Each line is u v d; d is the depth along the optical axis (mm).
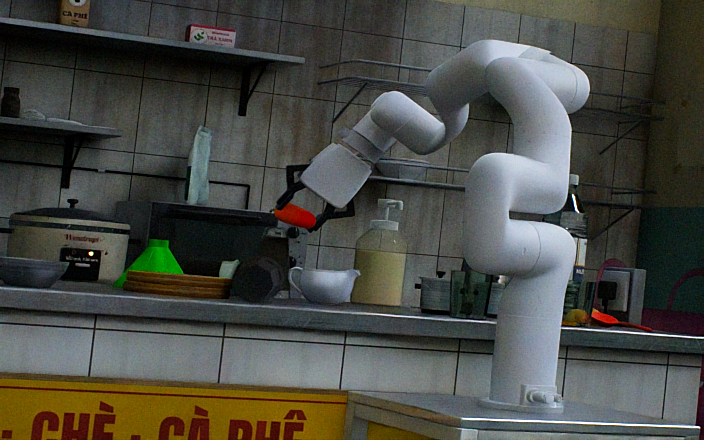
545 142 2361
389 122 2726
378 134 2797
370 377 2542
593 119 5231
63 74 4560
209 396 2431
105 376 2378
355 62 4907
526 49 2553
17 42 4510
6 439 2313
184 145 4698
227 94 4749
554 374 2357
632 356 2729
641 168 5301
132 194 4638
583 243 3008
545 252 2333
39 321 2340
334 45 4880
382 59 4942
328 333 2515
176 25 4689
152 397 2397
